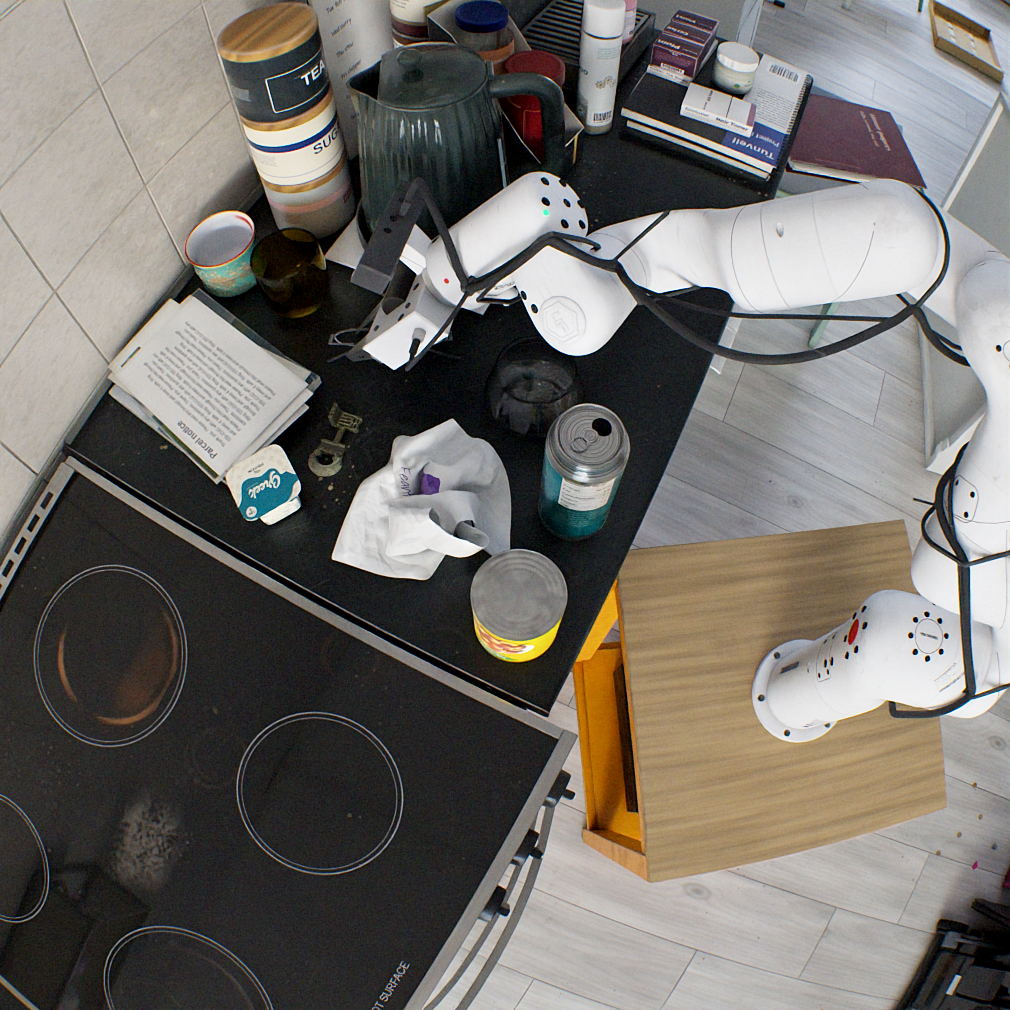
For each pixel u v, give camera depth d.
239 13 0.683
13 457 0.704
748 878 1.386
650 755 0.813
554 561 0.723
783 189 1.470
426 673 0.669
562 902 1.387
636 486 0.750
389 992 0.554
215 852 0.605
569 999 1.296
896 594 0.577
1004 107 1.295
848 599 0.874
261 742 0.646
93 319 0.741
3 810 0.608
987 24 2.799
